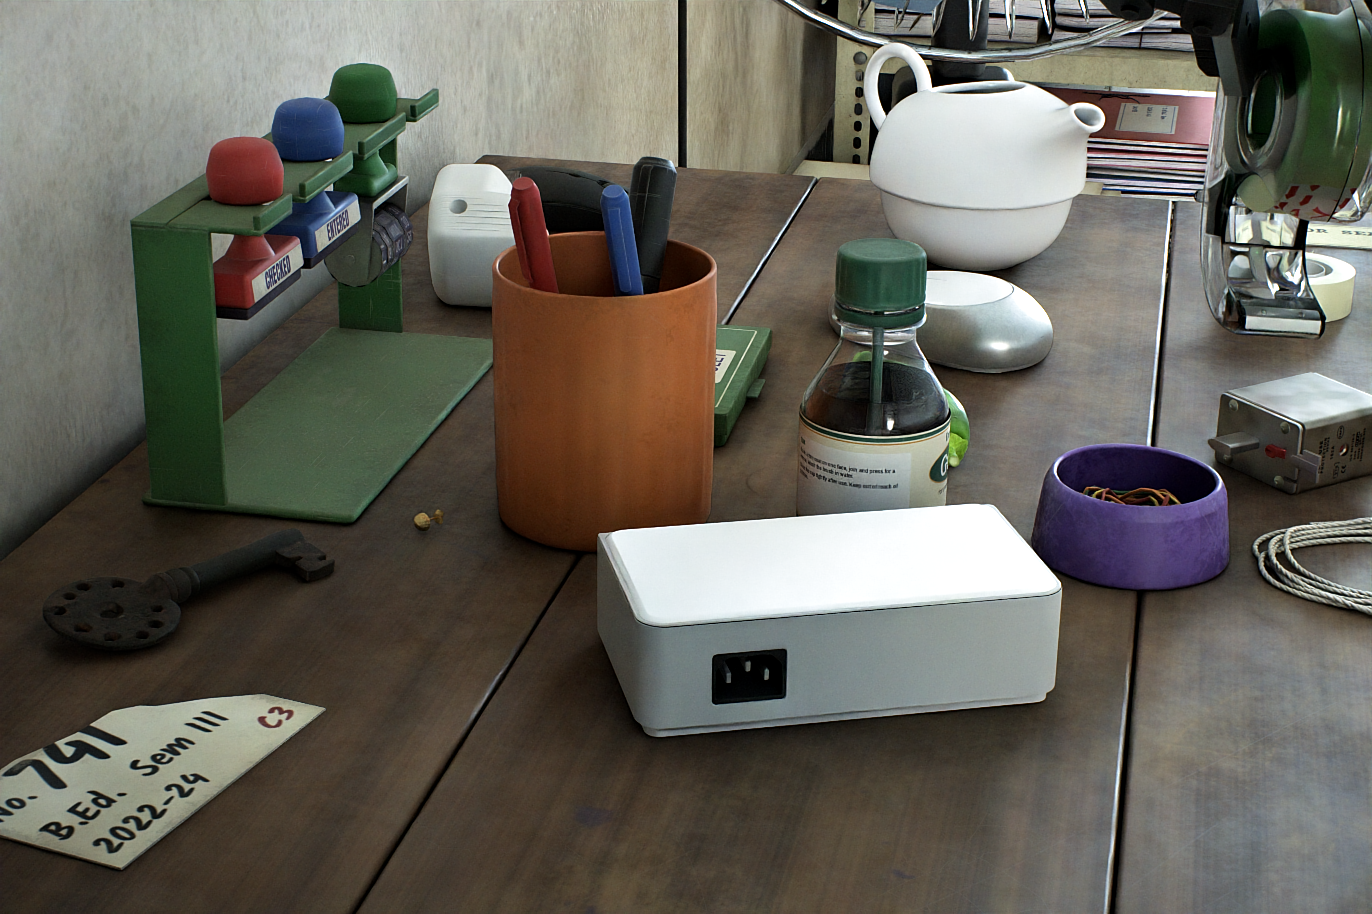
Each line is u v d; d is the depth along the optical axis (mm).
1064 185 1160
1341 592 835
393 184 1023
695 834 679
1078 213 1294
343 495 899
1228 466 949
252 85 1095
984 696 748
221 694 755
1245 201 661
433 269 1115
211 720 737
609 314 825
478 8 1433
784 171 2611
